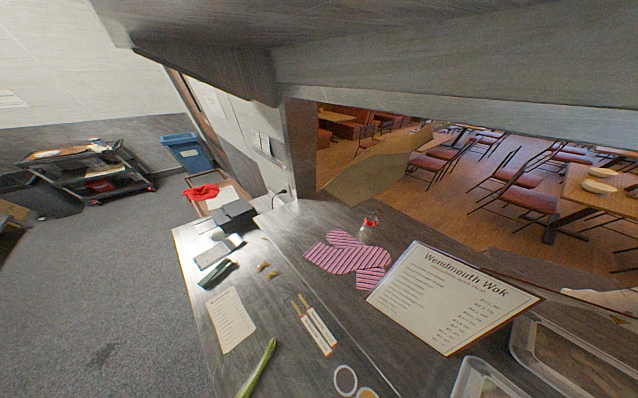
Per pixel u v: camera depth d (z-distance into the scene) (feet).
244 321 1.921
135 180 7.930
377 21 0.629
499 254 2.479
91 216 6.632
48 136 6.047
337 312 1.497
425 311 1.286
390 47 0.776
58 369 3.228
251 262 2.526
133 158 7.638
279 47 1.294
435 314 1.250
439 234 2.234
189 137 7.735
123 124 6.951
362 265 1.842
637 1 0.386
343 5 0.484
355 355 1.701
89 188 7.421
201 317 1.955
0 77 4.892
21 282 4.548
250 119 2.523
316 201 2.789
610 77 0.453
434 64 0.697
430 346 1.308
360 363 1.655
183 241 2.830
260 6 0.496
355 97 1.031
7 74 4.923
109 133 6.882
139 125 7.251
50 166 6.527
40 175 5.667
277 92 1.612
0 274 4.722
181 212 6.859
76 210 6.659
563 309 1.529
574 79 0.492
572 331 1.398
